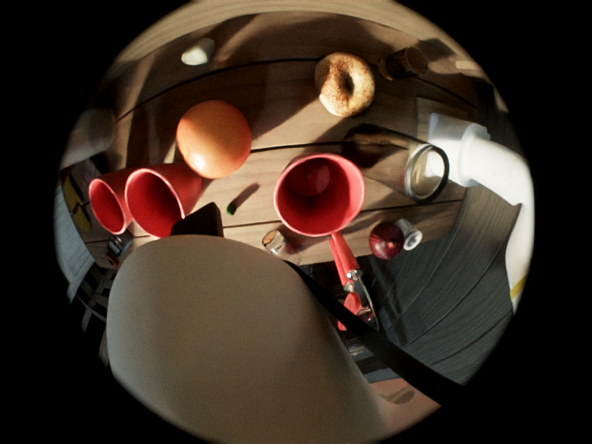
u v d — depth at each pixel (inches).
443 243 17.63
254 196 10.85
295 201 9.88
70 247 22.11
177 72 5.80
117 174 6.35
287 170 6.33
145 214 7.49
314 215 9.31
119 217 7.88
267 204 11.26
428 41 4.23
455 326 12.80
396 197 11.78
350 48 6.02
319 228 8.45
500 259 7.77
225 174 7.07
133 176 5.61
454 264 15.32
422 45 4.92
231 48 5.66
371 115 8.41
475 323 9.33
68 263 19.28
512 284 2.78
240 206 11.15
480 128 5.36
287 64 6.62
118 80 4.29
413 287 24.43
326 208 9.52
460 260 14.27
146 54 3.99
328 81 6.51
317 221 8.88
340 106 7.20
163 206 8.89
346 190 8.54
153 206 8.15
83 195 8.12
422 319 20.63
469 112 7.36
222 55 5.83
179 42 4.52
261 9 3.93
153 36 2.66
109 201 7.34
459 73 5.39
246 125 6.40
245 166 9.69
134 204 6.69
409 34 4.53
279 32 5.38
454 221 15.44
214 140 5.43
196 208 10.88
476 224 11.74
